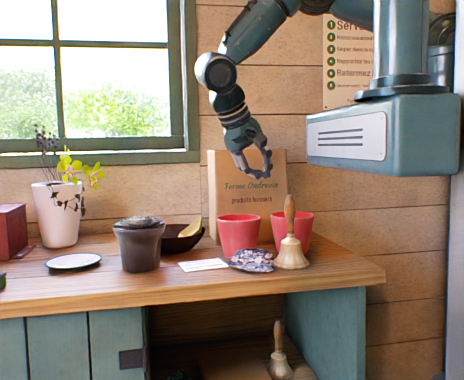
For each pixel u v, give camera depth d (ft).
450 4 4.781
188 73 4.263
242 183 3.623
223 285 2.641
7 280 2.787
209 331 4.543
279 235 3.255
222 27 4.326
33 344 2.535
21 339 2.518
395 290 4.980
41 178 4.129
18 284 2.699
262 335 4.640
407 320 5.048
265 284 2.692
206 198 4.454
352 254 3.233
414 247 4.975
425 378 5.169
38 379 2.559
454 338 1.383
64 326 2.560
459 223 1.340
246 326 4.617
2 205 3.601
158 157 4.282
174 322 4.461
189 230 3.676
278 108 4.514
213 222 3.759
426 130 1.224
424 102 1.215
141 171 4.303
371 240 4.861
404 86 1.223
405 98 1.209
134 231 2.804
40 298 2.443
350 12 2.155
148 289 2.556
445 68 1.640
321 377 3.708
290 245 2.937
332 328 3.437
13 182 4.084
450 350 1.407
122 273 2.883
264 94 4.472
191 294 2.607
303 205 4.665
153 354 4.272
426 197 4.944
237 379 3.635
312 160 1.954
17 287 2.641
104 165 4.241
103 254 3.409
